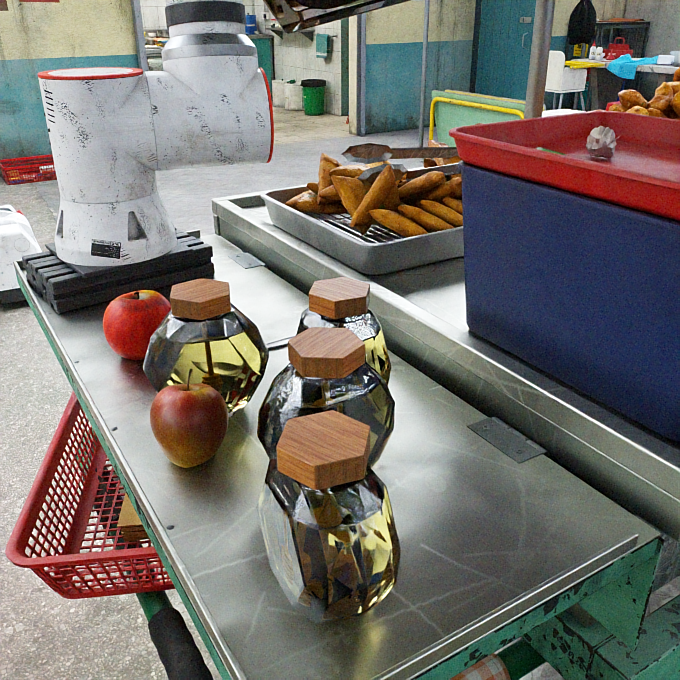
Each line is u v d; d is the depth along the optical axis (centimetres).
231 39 79.7
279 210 96.5
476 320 66.6
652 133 67.3
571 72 625.1
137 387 65.6
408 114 764.6
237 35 80.7
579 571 43.0
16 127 567.7
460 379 64.5
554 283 56.2
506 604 40.2
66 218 82.4
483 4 752.7
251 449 56.4
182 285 58.3
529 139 66.7
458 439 57.5
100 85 75.5
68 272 82.5
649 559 47.9
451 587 43.0
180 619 68.0
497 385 59.7
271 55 974.1
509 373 58.0
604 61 660.3
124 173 80.3
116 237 81.6
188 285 58.2
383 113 747.2
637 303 49.7
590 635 58.3
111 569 73.3
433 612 41.2
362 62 701.5
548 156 51.6
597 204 49.8
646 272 48.3
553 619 60.6
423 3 722.9
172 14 79.5
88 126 76.8
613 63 645.5
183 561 45.1
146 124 78.6
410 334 69.5
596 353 54.6
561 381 59.5
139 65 596.9
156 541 47.8
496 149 56.7
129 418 60.7
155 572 68.6
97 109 76.3
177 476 53.2
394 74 736.3
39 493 73.2
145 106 78.2
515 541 46.6
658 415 51.1
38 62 558.6
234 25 80.6
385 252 80.3
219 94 80.1
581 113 69.7
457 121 600.6
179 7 78.6
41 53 557.4
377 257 80.4
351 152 95.0
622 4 872.1
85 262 82.3
